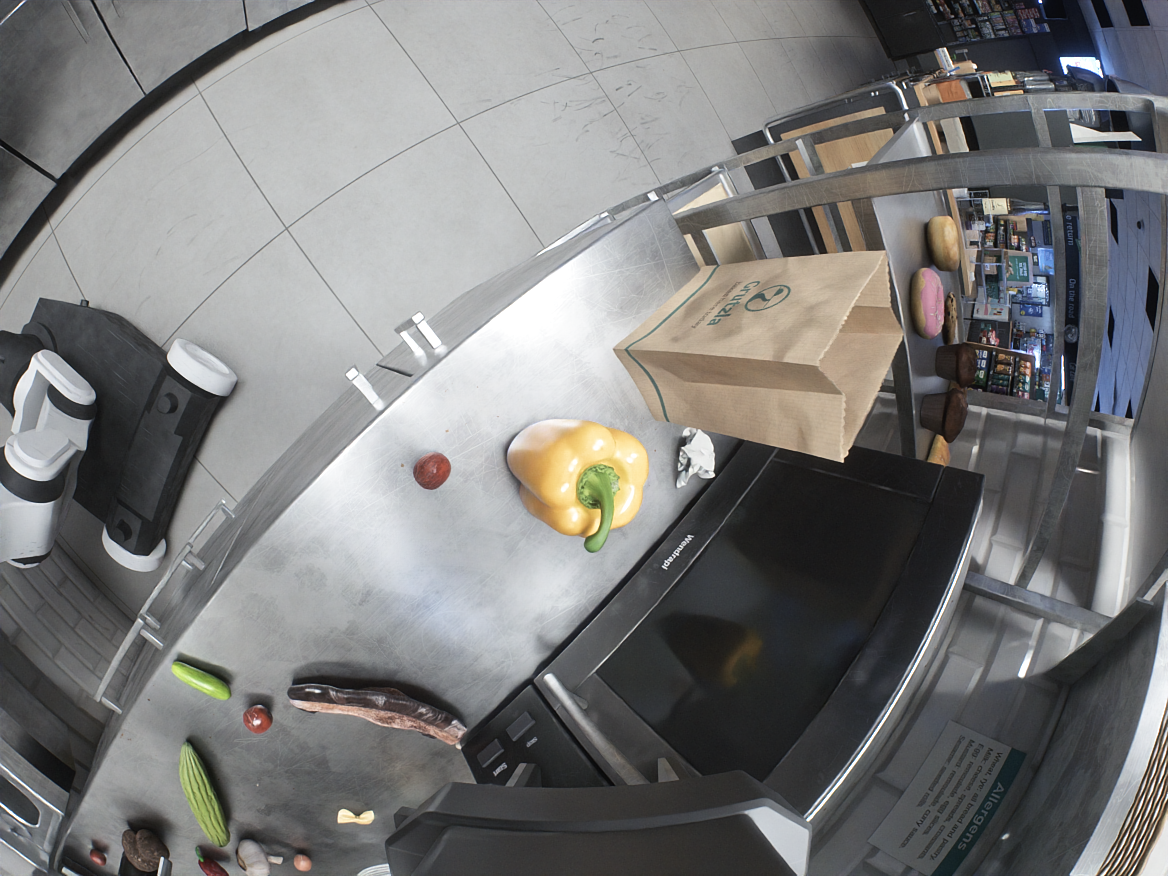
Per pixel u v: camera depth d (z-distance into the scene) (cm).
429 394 29.4
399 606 30.4
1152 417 23.3
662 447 42.3
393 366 54.8
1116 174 7.5
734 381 29.9
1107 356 308.8
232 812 20.9
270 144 74.2
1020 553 43.8
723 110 154.8
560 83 114.1
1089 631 24.6
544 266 42.6
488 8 93.0
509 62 103.2
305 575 25.9
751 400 29.7
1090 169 9.3
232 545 33.7
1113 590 25.8
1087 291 15.4
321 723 27.2
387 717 27.6
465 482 32.0
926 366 46.3
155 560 64.7
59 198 36.3
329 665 27.4
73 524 55.1
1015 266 389.8
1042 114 21.9
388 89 87.1
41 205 32.0
